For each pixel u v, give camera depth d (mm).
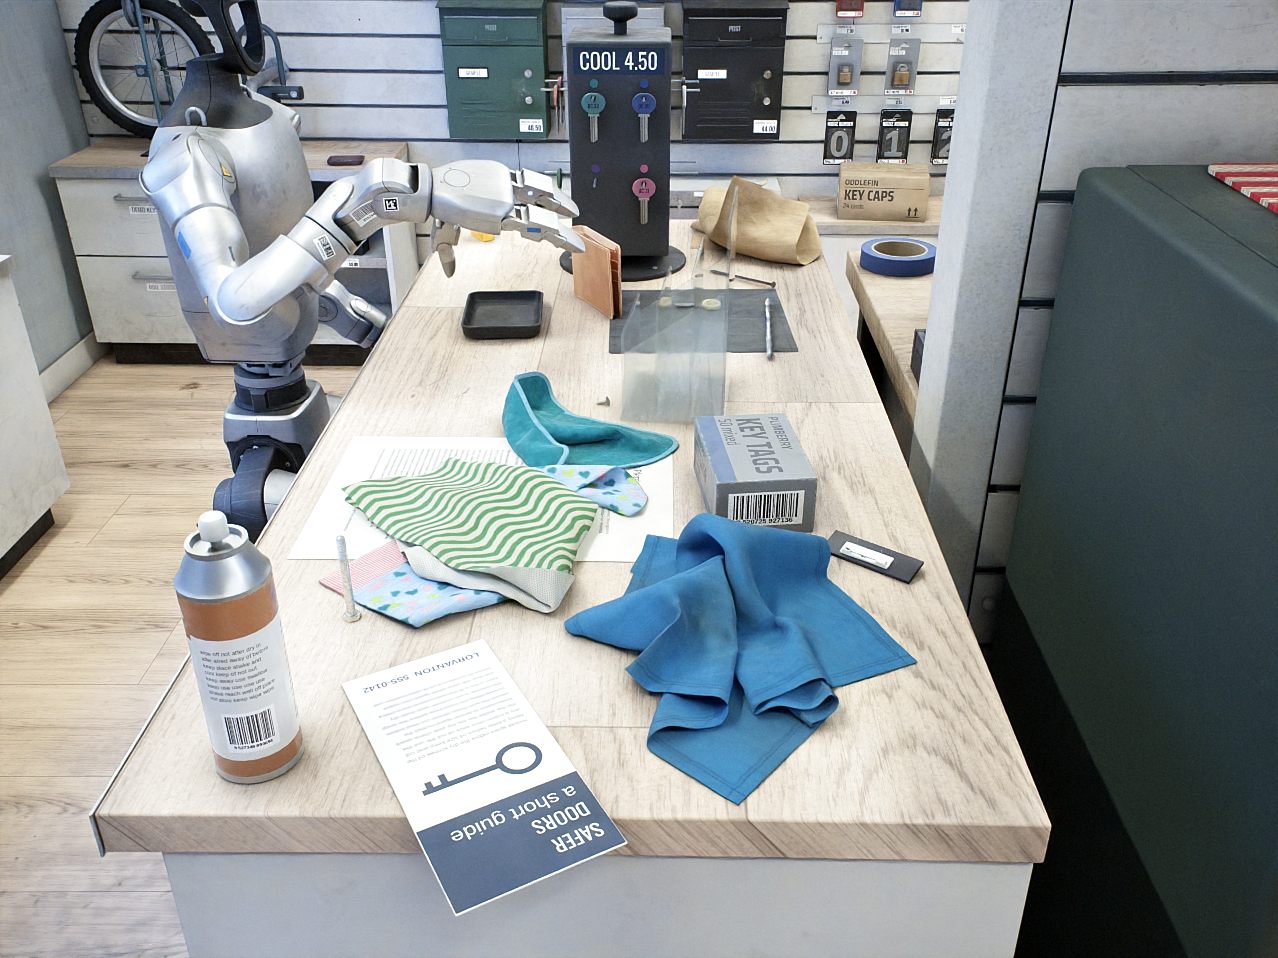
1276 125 991
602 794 654
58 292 3363
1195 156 1004
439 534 871
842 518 928
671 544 875
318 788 659
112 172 3214
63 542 2633
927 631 792
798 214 1533
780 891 669
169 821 644
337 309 1644
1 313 2404
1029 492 1098
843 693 733
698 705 718
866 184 3286
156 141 1271
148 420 3201
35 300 3243
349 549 885
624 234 1441
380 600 817
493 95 3319
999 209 1029
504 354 1236
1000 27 956
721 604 768
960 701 727
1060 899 1011
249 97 1396
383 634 789
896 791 657
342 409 1111
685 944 692
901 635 788
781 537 825
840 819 638
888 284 1621
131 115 3330
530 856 612
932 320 1160
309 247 1146
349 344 3513
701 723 702
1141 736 843
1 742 2044
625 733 700
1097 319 932
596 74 1350
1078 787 968
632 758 680
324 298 1631
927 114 3459
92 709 2120
